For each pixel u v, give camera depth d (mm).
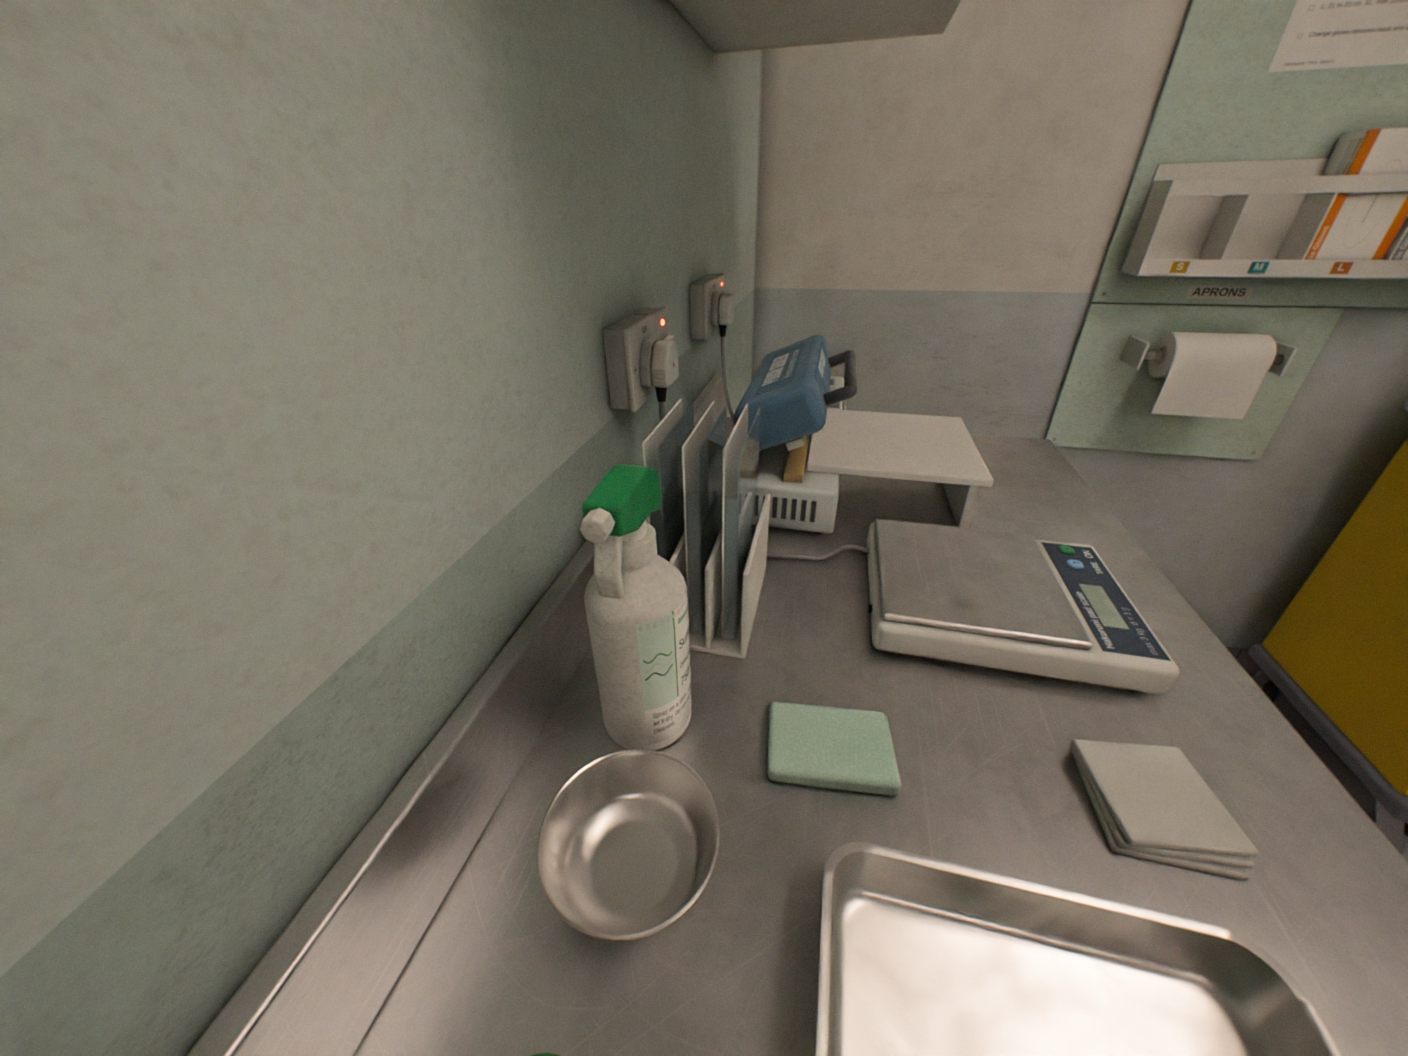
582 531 294
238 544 207
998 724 431
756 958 300
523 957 303
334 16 222
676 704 400
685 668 397
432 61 274
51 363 152
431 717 328
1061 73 1060
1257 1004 266
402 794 295
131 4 160
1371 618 1161
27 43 141
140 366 172
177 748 194
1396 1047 264
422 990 291
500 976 295
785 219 1304
